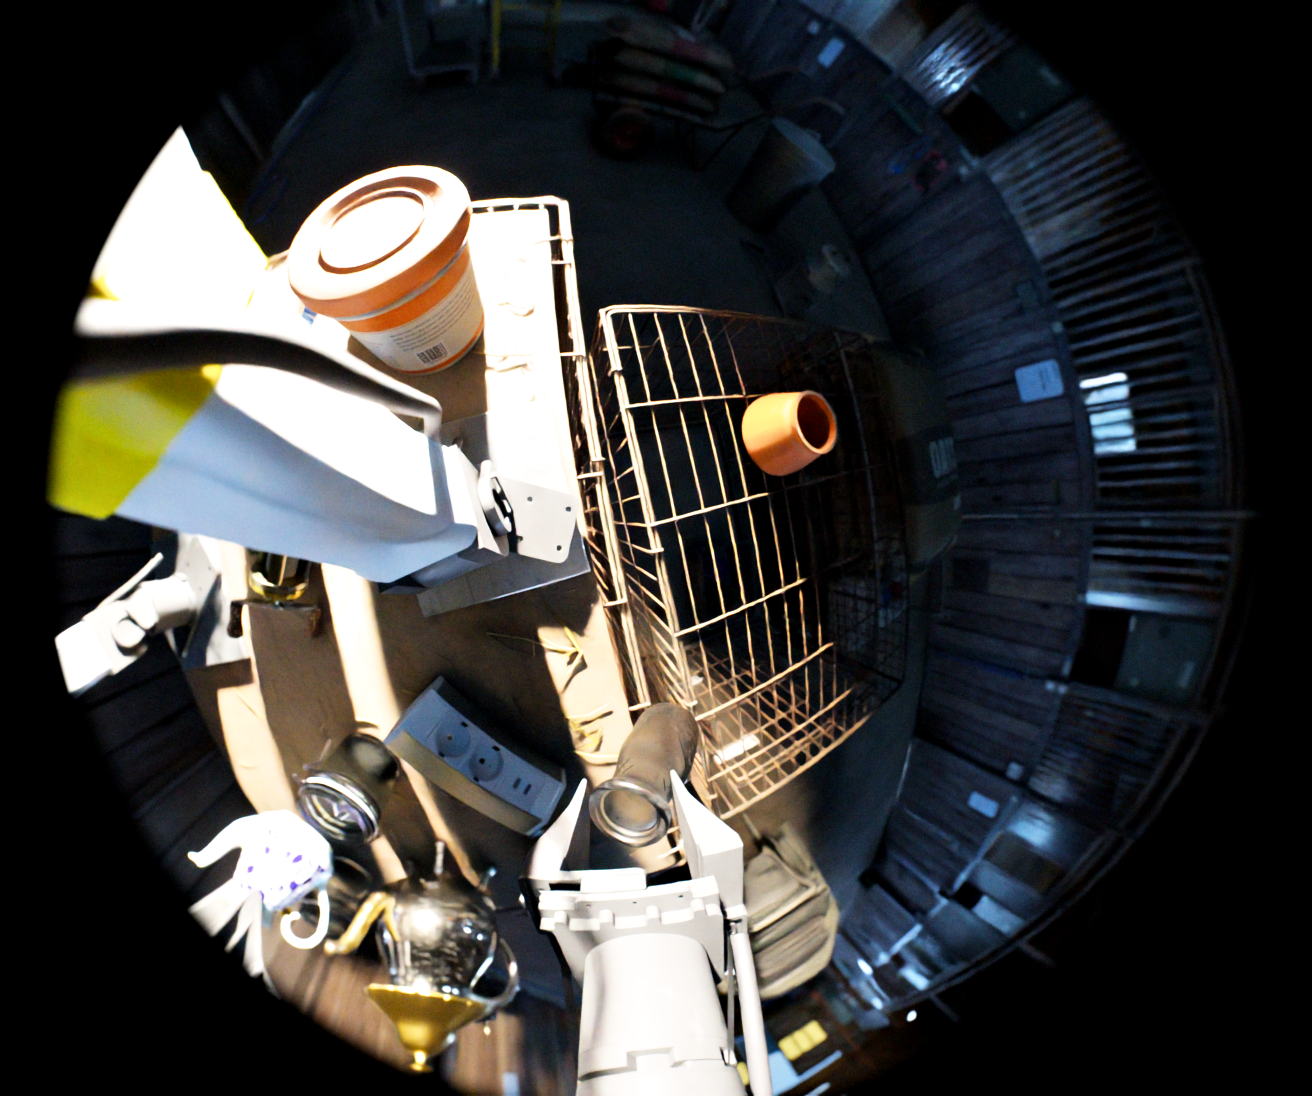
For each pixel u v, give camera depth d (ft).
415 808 0.742
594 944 0.179
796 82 3.723
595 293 3.566
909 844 5.863
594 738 1.013
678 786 0.478
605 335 1.157
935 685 6.194
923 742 6.189
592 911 0.210
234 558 0.540
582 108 3.329
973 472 4.812
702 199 4.179
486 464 0.629
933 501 2.097
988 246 2.846
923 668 6.526
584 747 0.991
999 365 3.641
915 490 2.131
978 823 3.645
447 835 0.771
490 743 0.792
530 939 2.799
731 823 4.310
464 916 0.457
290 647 0.627
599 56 2.586
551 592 0.980
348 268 0.362
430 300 0.546
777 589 4.153
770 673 4.450
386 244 0.389
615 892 0.236
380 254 0.387
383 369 0.776
